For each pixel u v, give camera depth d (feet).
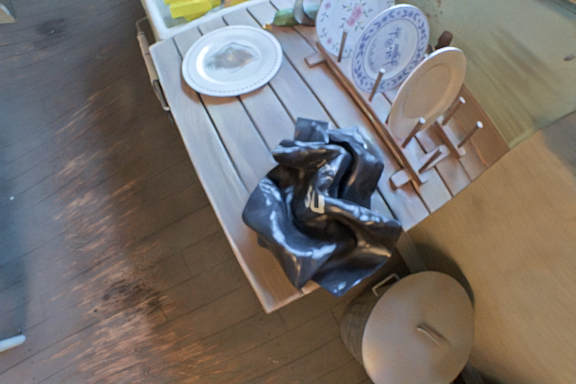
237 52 1.871
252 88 1.745
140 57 5.681
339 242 1.356
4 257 4.269
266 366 3.934
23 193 4.670
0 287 4.108
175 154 4.935
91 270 4.275
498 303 2.517
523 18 1.287
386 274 4.378
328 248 1.321
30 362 3.760
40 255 4.299
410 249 4.094
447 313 2.526
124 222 4.556
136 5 6.373
